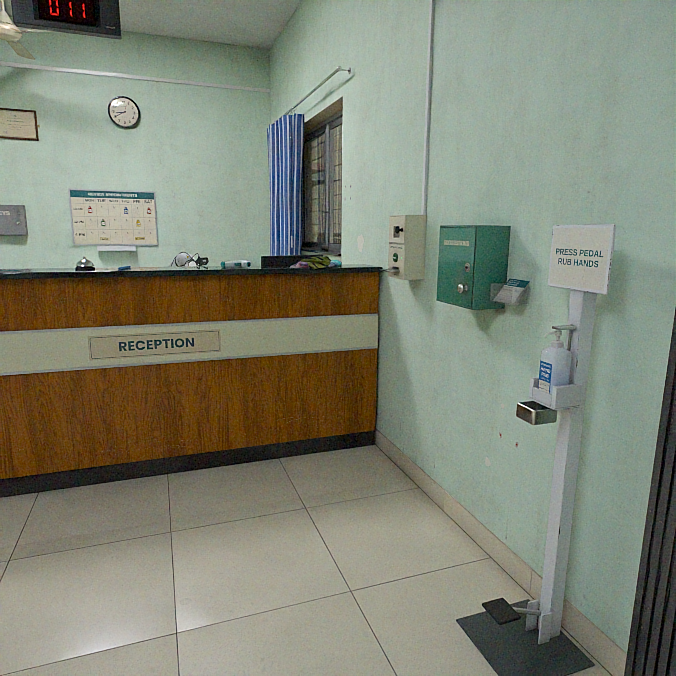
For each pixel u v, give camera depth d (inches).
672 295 50.47
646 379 53.73
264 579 75.57
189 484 103.37
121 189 195.83
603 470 59.74
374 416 121.23
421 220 94.53
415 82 95.87
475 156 79.60
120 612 68.79
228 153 206.38
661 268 51.41
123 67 188.44
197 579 75.41
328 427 117.67
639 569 53.79
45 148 185.03
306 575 76.55
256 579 75.55
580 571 64.05
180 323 101.90
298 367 112.39
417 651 62.93
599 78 57.07
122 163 194.27
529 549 72.98
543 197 66.30
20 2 85.26
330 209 164.70
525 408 57.37
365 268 111.19
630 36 53.15
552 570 63.08
